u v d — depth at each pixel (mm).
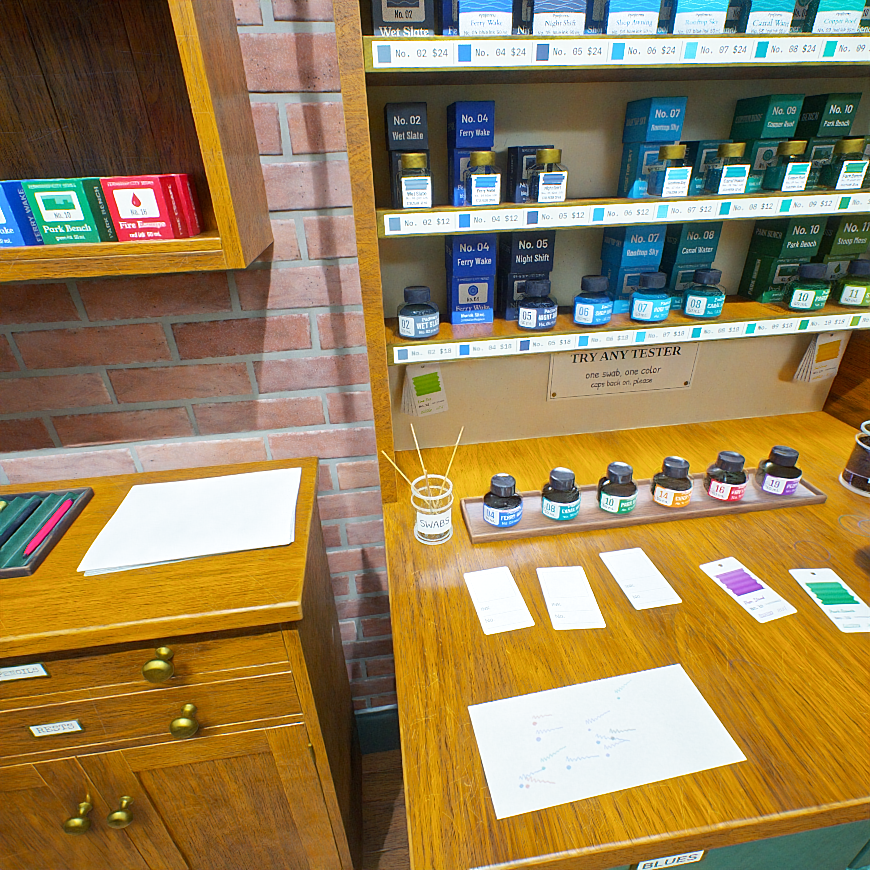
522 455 832
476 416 846
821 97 630
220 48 498
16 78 576
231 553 643
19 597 587
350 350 798
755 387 895
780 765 404
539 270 674
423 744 426
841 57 533
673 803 382
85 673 603
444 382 808
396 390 803
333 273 736
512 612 545
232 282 726
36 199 514
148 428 811
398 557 627
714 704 450
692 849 378
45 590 596
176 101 606
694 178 656
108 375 763
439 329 685
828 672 474
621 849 361
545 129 655
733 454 692
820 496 689
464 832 370
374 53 477
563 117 651
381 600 1066
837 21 543
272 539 652
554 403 854
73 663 593
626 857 369
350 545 985
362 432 868
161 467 848
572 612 543
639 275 703
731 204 591
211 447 843
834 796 383
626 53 505
